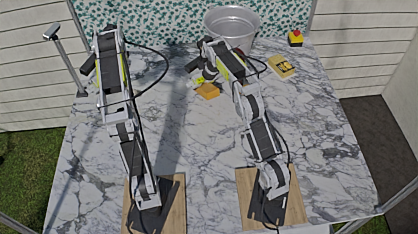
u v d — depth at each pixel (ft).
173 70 4.721
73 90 6.080
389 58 6.256
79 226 3.136
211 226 3.118
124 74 2.414
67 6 4.289
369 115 6.940
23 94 5.988
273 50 4.953
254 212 3.135
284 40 5.122
